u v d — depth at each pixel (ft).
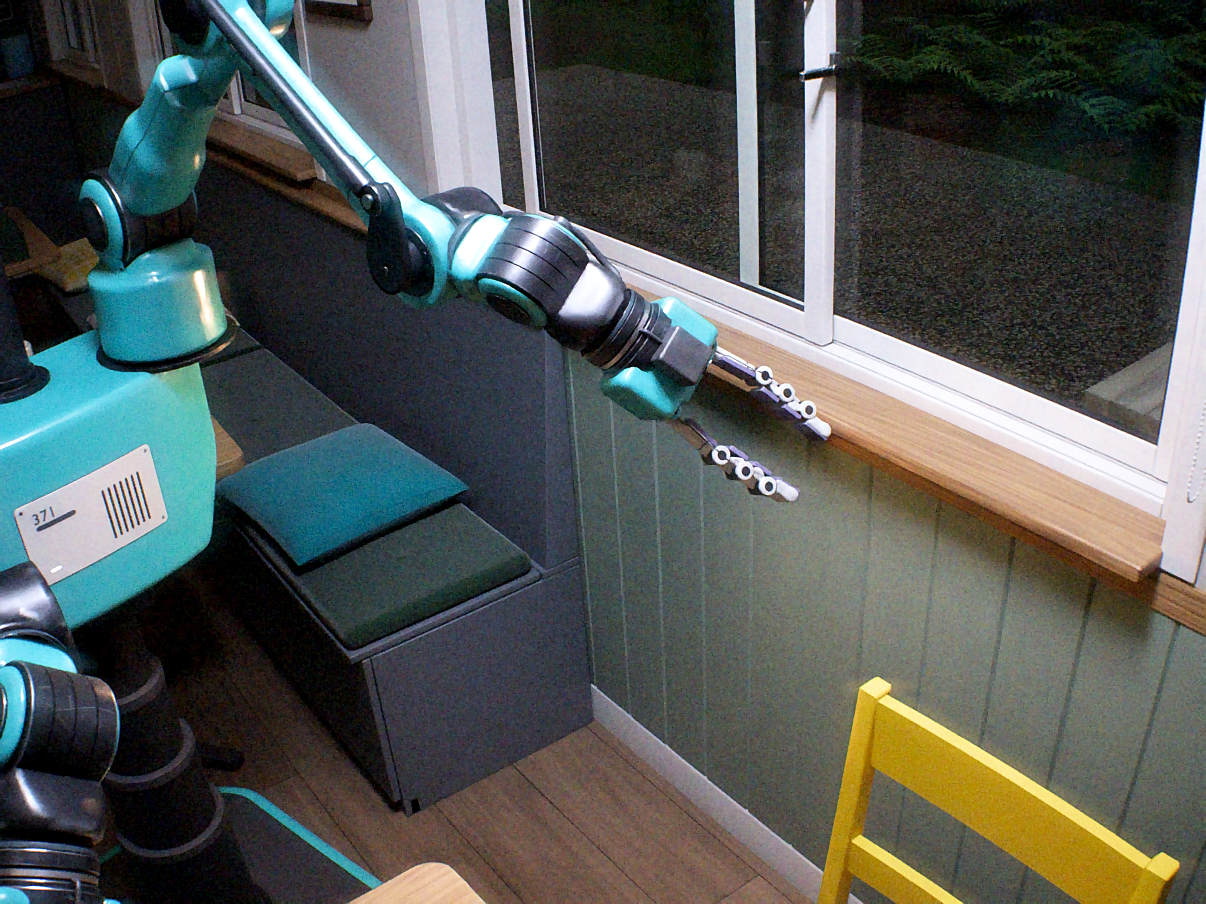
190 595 9.433
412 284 2.952
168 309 4.113
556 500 6.960
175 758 4.810
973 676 4.752
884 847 5.654
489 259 2.795
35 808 1.795
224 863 5.098
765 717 6.171
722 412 5.612
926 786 3.708
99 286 4.072
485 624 6.974
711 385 5.602
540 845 6.909
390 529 7.358
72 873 1.800
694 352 2.844
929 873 5.410
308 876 5.755
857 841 4.025
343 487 7.174
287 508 7.084
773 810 6.412
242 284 10.528
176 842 4.892
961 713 4.883
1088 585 4.095
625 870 6.694
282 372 9.575
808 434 3.145
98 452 4.004
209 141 10.268
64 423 3.870
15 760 1.838
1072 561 4.119
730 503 5.803
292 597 7.070
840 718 5.623
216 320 4.305
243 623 9.063
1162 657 3.898
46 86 15.655
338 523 7.001
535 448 6.867
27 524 3.845
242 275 10.472
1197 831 3.960
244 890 5.273
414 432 8.183
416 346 7.830
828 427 3.113
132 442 4.120
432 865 3.724
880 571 5.042
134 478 4.156
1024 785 3.355
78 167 16.448
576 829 7.011
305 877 5.749
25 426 3.814
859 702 3.816
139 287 4.040
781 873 6.556
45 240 10.323
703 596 6.295
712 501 5.925
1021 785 3.356
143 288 4.044
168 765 4.772
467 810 7.199
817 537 5.328
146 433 4.168
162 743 4.733
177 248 4.130
